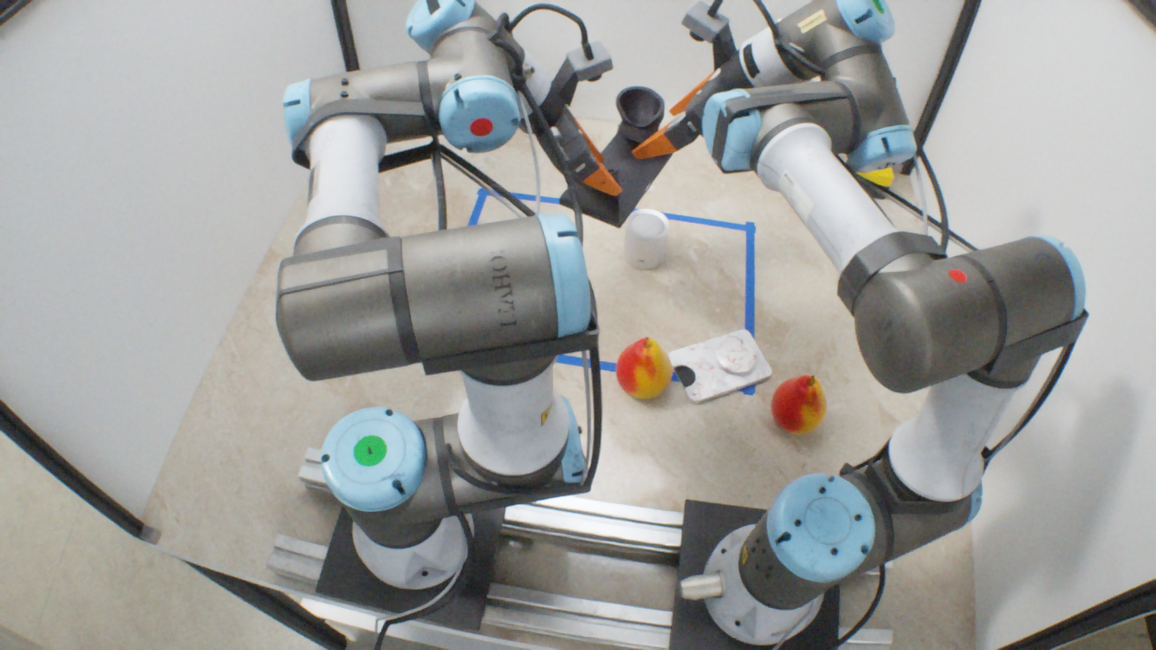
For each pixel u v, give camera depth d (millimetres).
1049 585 547
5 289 493
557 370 887
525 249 367
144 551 1509
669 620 663
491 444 514
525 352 393
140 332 724
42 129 506
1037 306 369
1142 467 441
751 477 800
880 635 643
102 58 566
